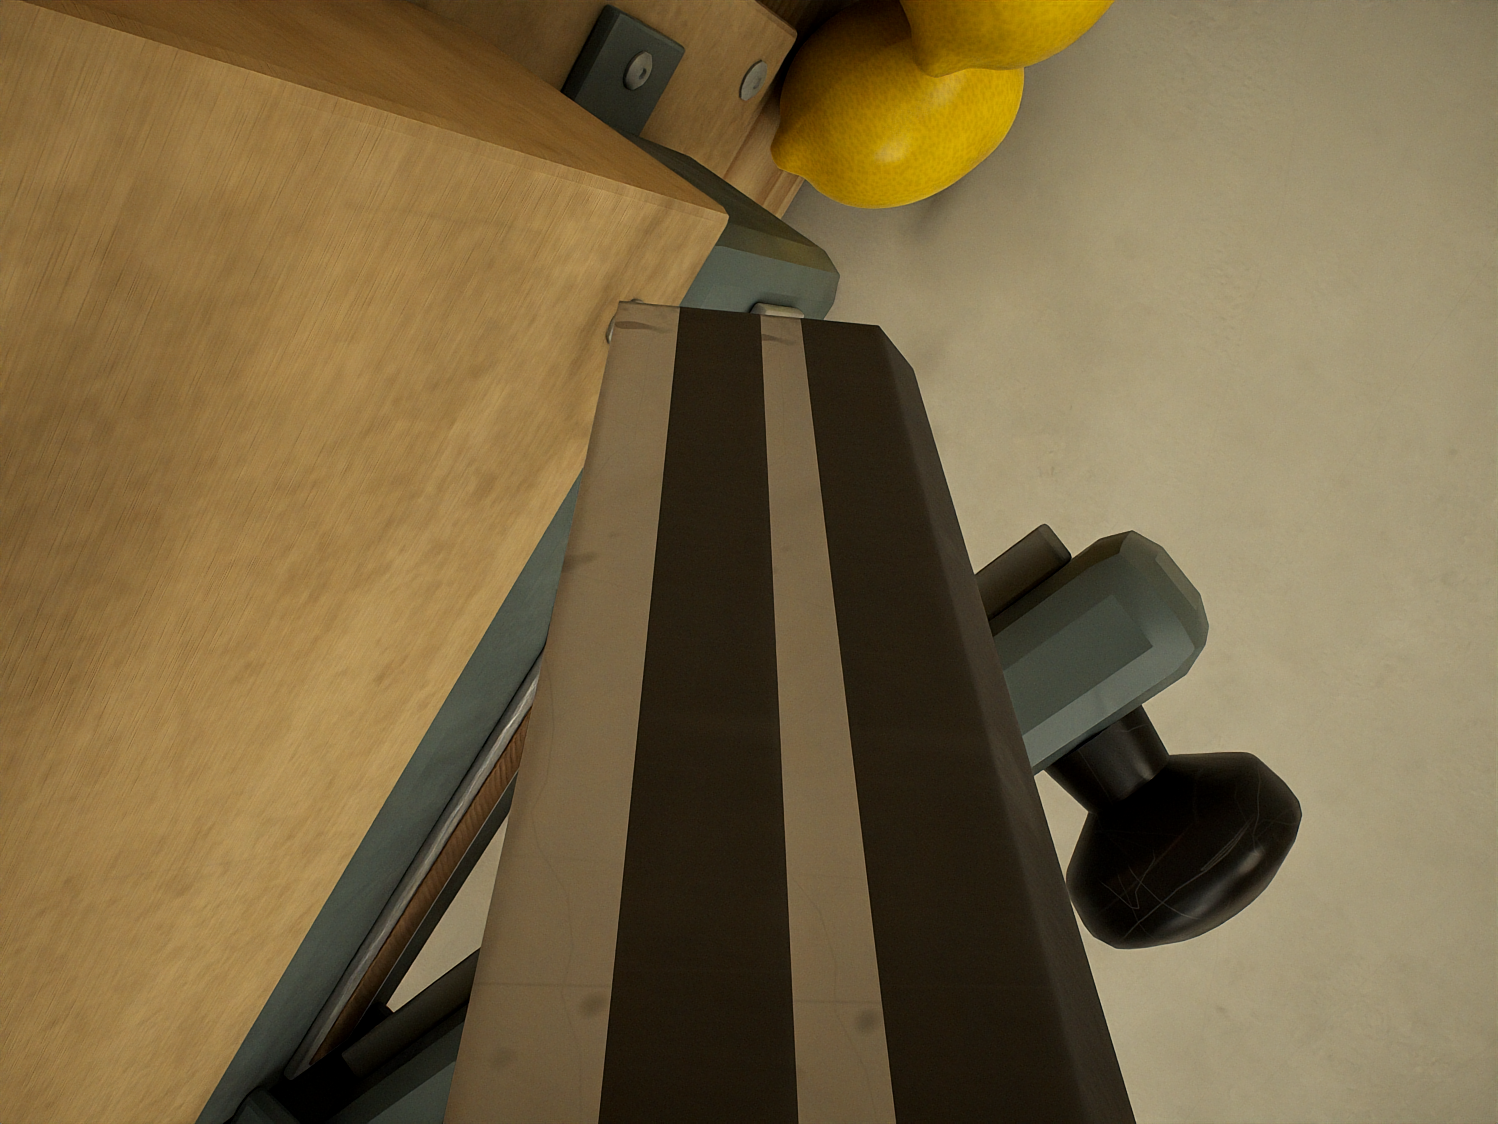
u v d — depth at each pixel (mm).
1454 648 369
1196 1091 414
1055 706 221
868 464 51
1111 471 396
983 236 400
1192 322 381
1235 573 387
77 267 101
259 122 107
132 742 152
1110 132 382
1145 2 374
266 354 127
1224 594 389
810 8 338
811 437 53
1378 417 367
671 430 52
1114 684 218
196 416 124
